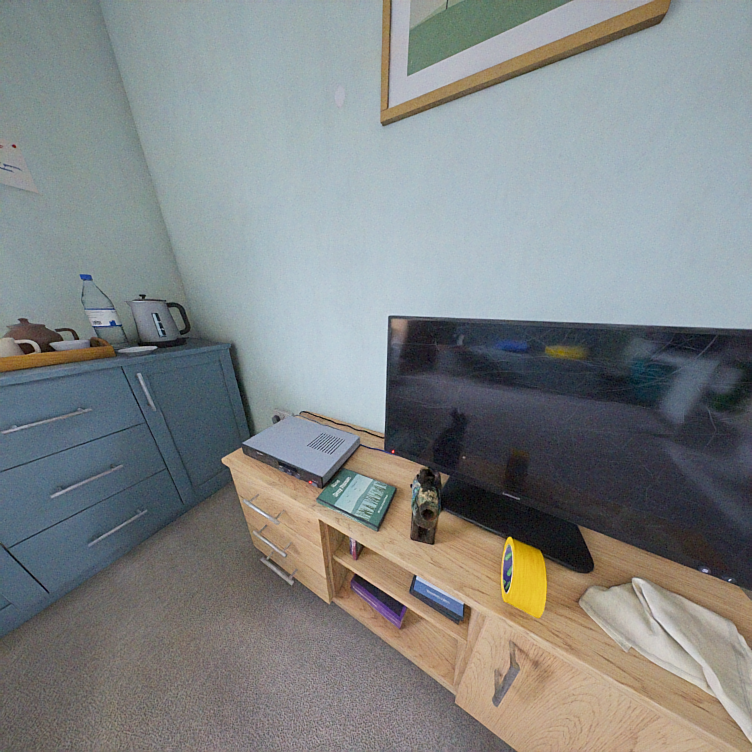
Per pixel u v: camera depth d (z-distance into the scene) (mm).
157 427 962
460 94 487
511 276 558
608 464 411
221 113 796
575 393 403
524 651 398
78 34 865
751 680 316
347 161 650
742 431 317
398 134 571
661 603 378
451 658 639
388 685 639
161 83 879
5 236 810
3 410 639
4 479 660
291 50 623
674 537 396
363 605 749
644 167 412
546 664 383
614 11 369
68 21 842
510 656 387
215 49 727
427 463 632
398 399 612
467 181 537
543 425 447
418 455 639
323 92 620
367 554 696
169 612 786
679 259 427
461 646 587
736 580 371
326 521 558
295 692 627
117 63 955
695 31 348
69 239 929
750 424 311
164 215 1155
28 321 880
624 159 419
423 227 614
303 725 578
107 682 641
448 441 573
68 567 805
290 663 677
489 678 473
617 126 411
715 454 338
